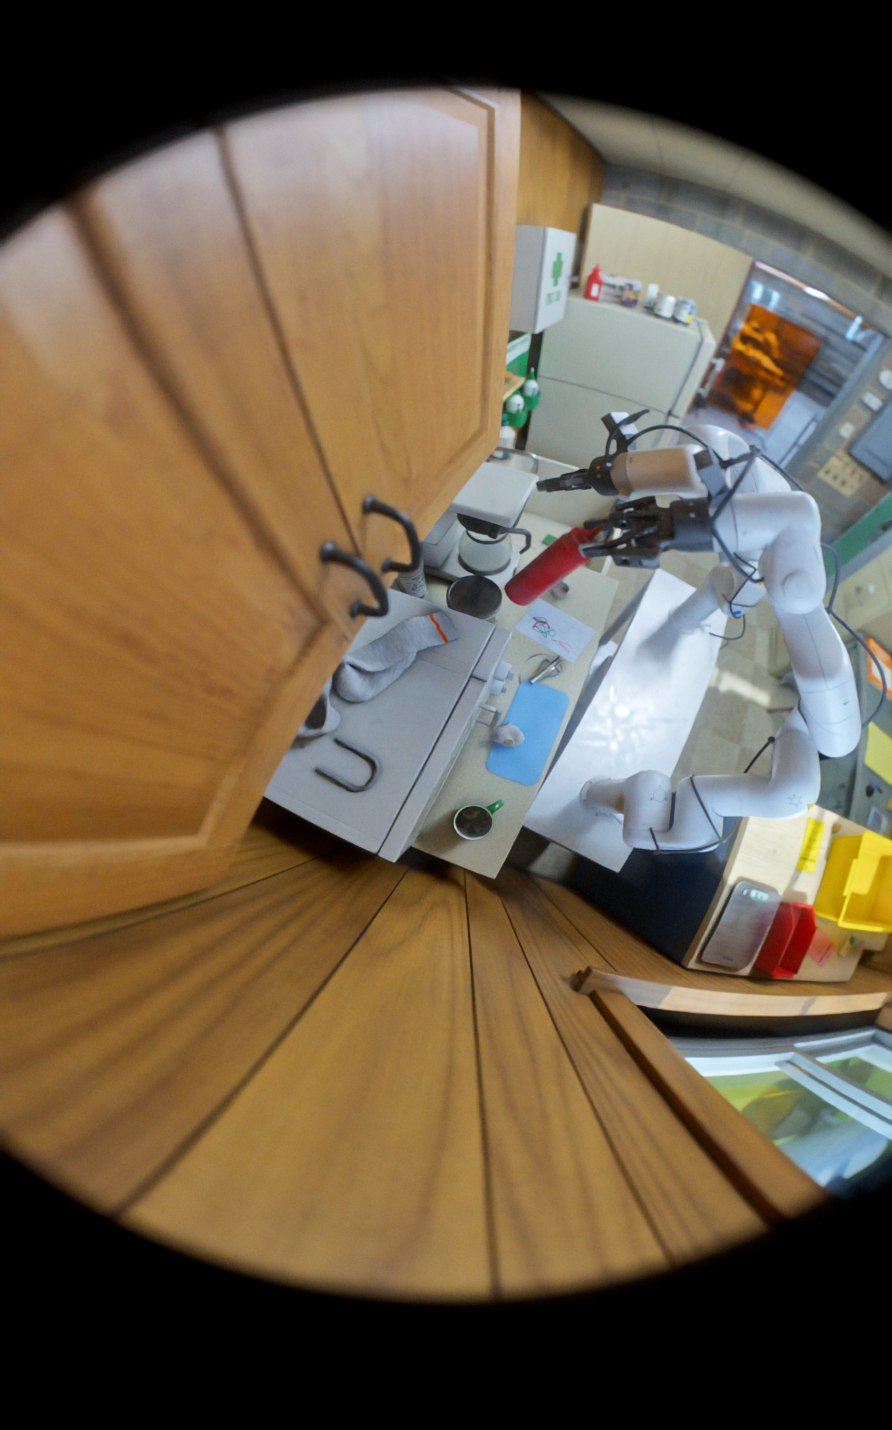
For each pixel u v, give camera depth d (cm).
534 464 102.9
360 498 27.2
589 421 129.0
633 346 84.7
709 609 93.9
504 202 10.5
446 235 11.8
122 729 15.7
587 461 151.6
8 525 6.3
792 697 178.5
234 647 22.5
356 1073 14.9
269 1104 9.4
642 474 40.3
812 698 35.1
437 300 17.8
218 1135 5.6
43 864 11.2
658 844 59.0
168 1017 12.5
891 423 74.7
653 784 64.6
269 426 15.2
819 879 60.3
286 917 34.8
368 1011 23.3
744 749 170.1
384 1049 18.7
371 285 12.7
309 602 29.2
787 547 28.2
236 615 21.3
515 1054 21.8
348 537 28.7
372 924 43.2
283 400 14.7
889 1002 24.8
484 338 28.2
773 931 56.2
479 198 9.1
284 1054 14.3
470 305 21.2
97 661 12.9
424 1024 23.9
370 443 24.0
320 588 28.8
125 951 15.8
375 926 42.9
